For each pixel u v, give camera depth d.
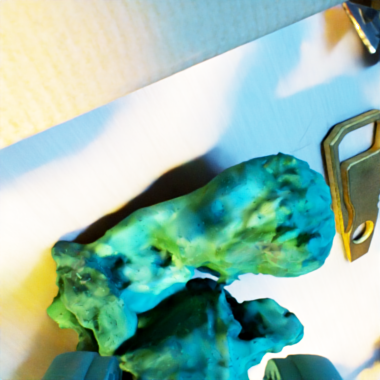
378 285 0.255
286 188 0.123
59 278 0.125
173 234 0.125
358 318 0.259
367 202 0.204
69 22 0.057
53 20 0.056
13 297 0.132
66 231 0.133
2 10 0.053
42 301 0.138
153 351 0.114
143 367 0.114
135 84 0.066
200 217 0.125
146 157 0.137
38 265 0.132
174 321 0.126
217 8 0.068
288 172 0.126
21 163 0.117
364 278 0.243
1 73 0.056
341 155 0.188
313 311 0.228
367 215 0.209
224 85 0.141
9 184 0.118
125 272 0.128
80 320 0.121
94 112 0.122
